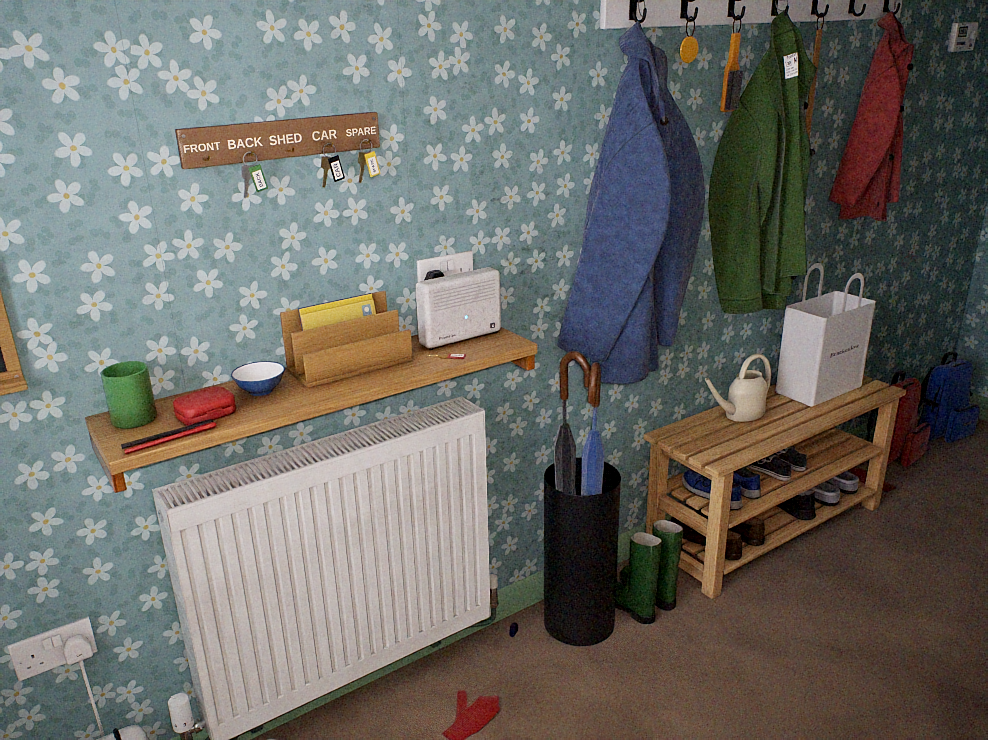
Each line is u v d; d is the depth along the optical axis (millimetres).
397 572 1938
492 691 2120
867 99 2501
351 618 1902
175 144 1491
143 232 1507
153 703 1824
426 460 1882
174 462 1678
